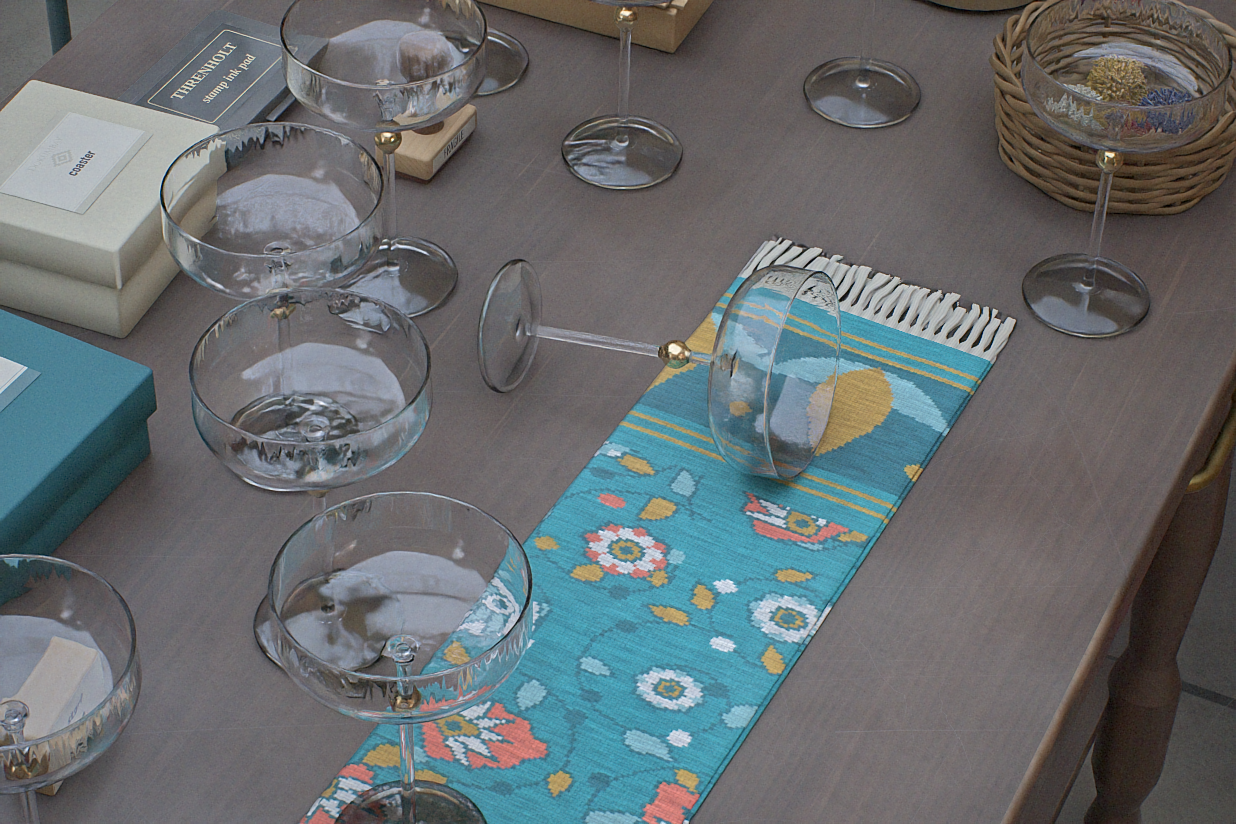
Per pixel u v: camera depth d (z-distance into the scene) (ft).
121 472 4.438
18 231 4.623
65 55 5.357
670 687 4.134
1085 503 4.472
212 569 4.311
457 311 4.799
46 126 4.823
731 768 4.030
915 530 4.416
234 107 5.145
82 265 4.618
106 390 4.355
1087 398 4.667
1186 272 4.932
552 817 3.941
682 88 5.321
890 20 5.518
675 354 4.459
